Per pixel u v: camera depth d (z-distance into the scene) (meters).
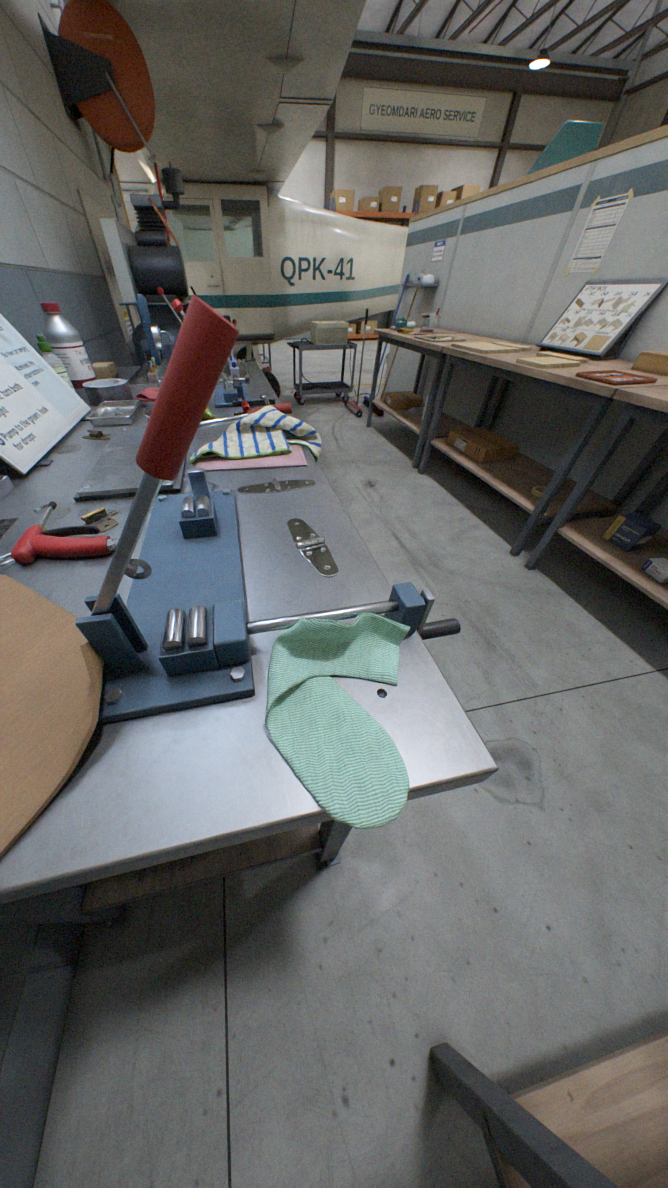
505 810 0.969
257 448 0.644
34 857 0.193
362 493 2.476
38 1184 0.565
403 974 0.738
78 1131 0.601
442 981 0.731
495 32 6.923
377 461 2.934
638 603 1.600
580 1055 0.660
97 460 0.643
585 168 1.760
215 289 3.788
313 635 0.270
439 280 2.996
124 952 0.764
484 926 0.793
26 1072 0.584
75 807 0.211
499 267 2.360
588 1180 0.318
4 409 0.603
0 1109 0.527
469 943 0.773
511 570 1.791
